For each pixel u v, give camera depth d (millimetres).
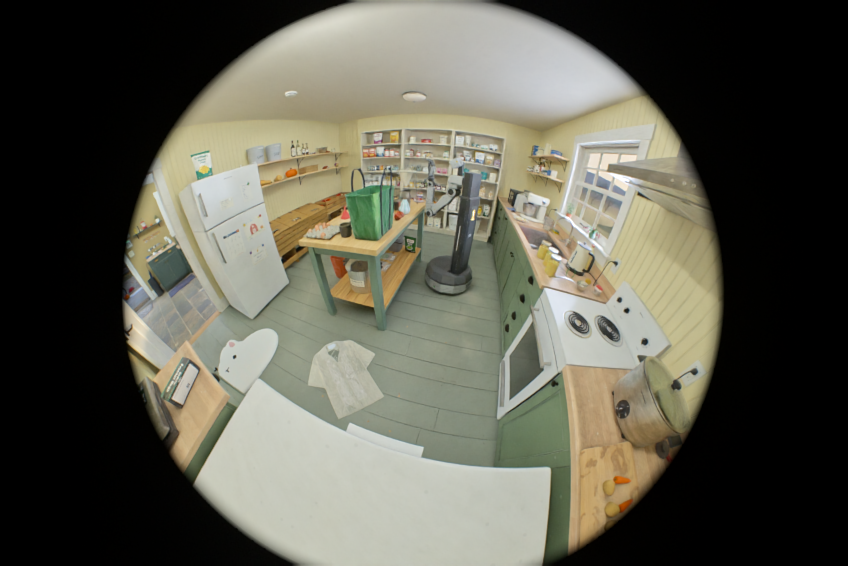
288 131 1867
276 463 299
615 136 642
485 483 331
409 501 294
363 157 3028
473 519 247
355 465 360
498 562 135
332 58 596
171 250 1709
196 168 683
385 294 1857
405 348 1673
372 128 2875
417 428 1130
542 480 306
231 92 487
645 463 191
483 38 426
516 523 218
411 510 273
